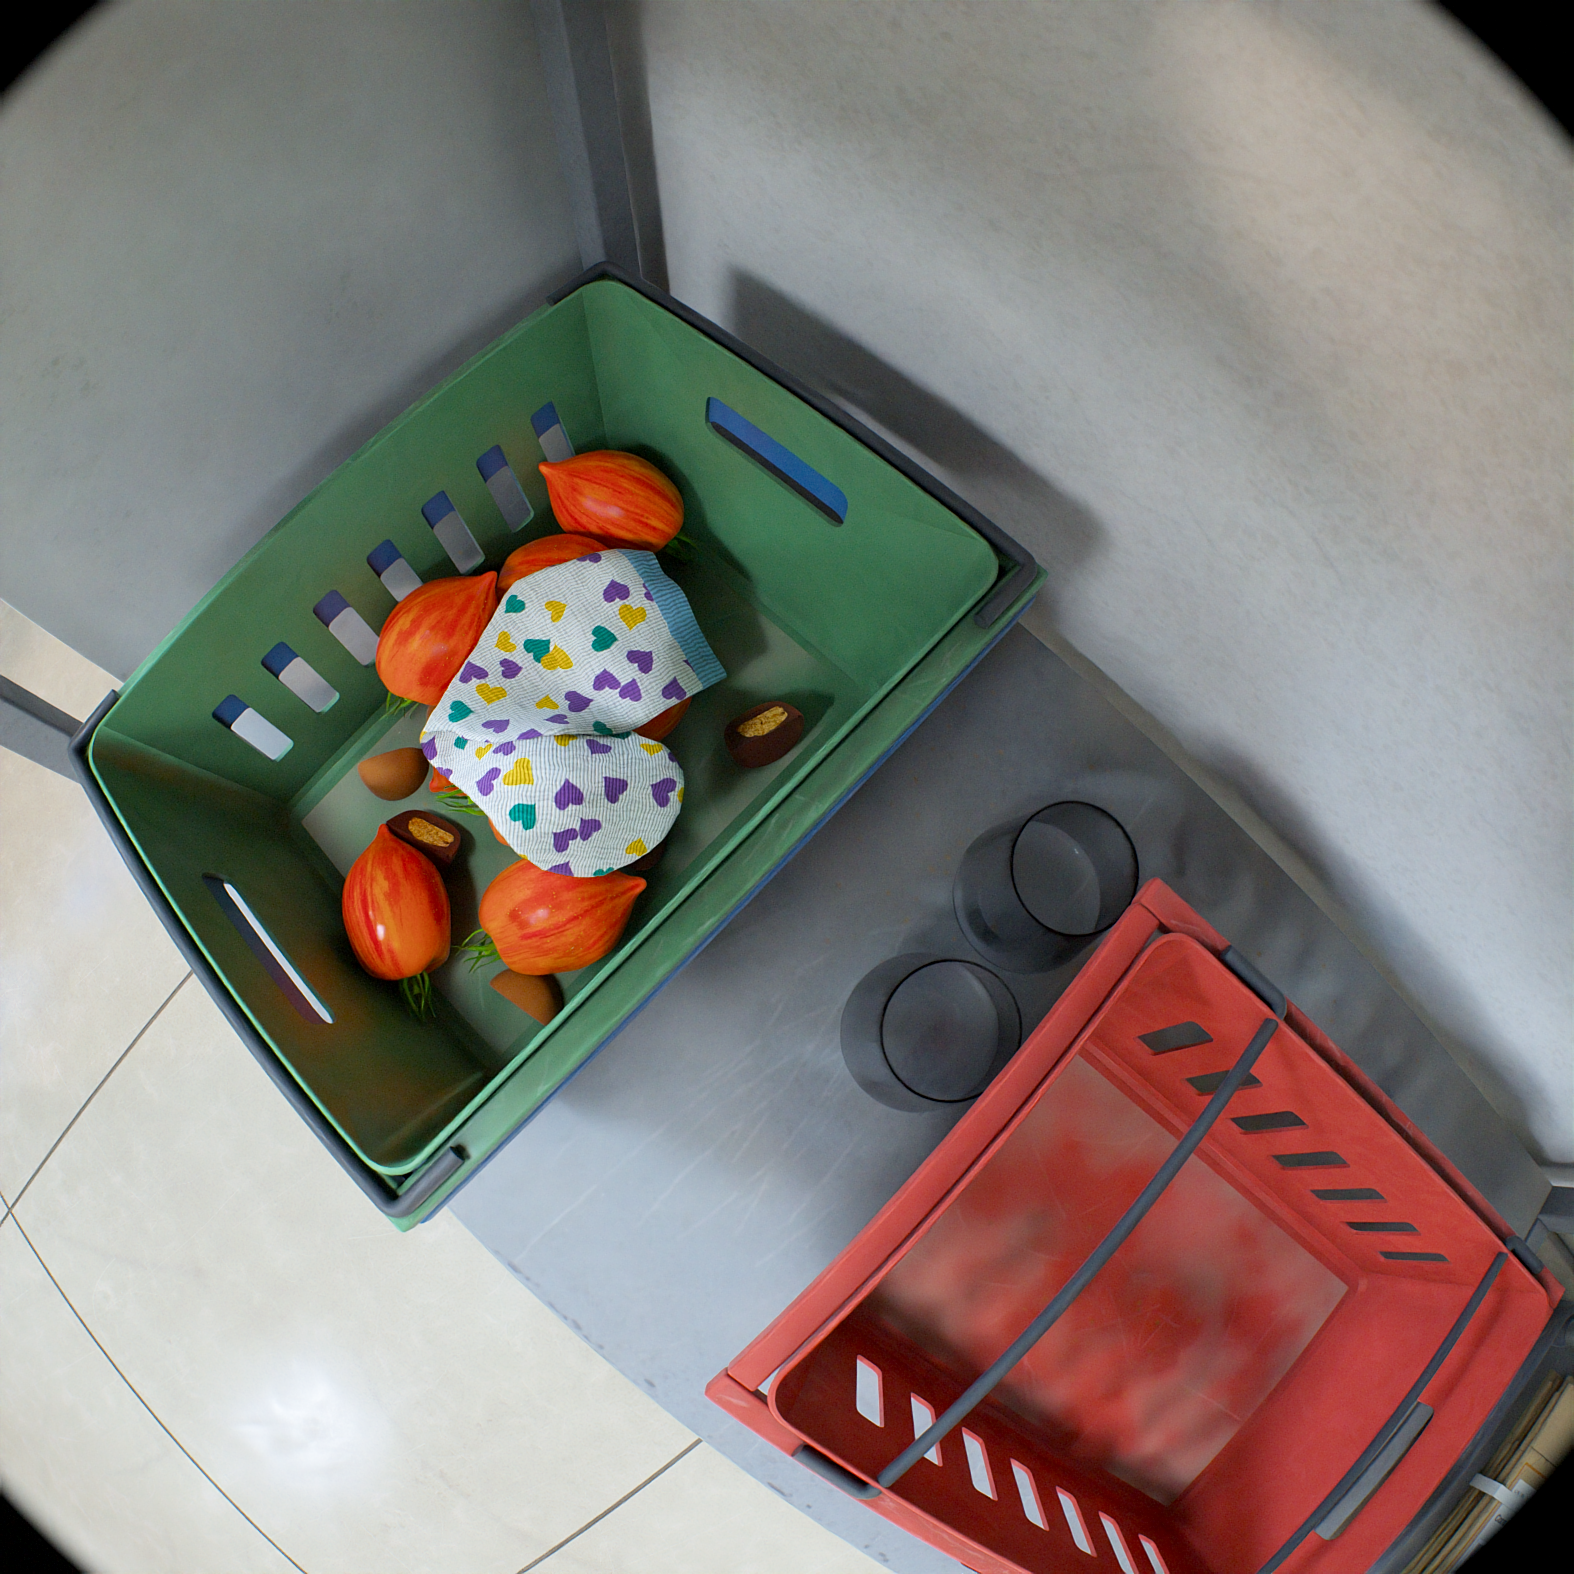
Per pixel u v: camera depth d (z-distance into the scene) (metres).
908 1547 0.432
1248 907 0.542
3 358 0.303
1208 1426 0.445
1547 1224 0.467
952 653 0.388
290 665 0.585
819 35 0.329
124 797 0.373
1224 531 0.419
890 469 0.403
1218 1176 0.492
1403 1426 0.435
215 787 0.463
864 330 0.512
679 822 0.529
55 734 0.437
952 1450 0.381
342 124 0.368
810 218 0.456
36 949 0.714
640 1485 0.604
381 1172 0.323
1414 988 0.550
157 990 0.708
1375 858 0.499
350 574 0.452
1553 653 0.288
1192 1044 0.435
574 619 0.479
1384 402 0.283
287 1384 0.614
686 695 0.493
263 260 0.404
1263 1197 0.487
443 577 0.512
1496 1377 0.307
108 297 0.336
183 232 0.345
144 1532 0.544
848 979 0.533
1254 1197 0.488
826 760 0.376
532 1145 0.506
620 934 0.479
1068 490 0.494
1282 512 0.377
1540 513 0.251
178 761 0.430
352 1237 0.657
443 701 0.460
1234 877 0.547
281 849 0.501
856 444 0.406
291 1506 0.576
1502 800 0.370
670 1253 0.489
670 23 0.375
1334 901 0.571
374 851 0.471
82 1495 0.548
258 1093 0.687
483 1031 0.497
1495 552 0.285
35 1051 0.686
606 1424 0.619
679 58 0.398
